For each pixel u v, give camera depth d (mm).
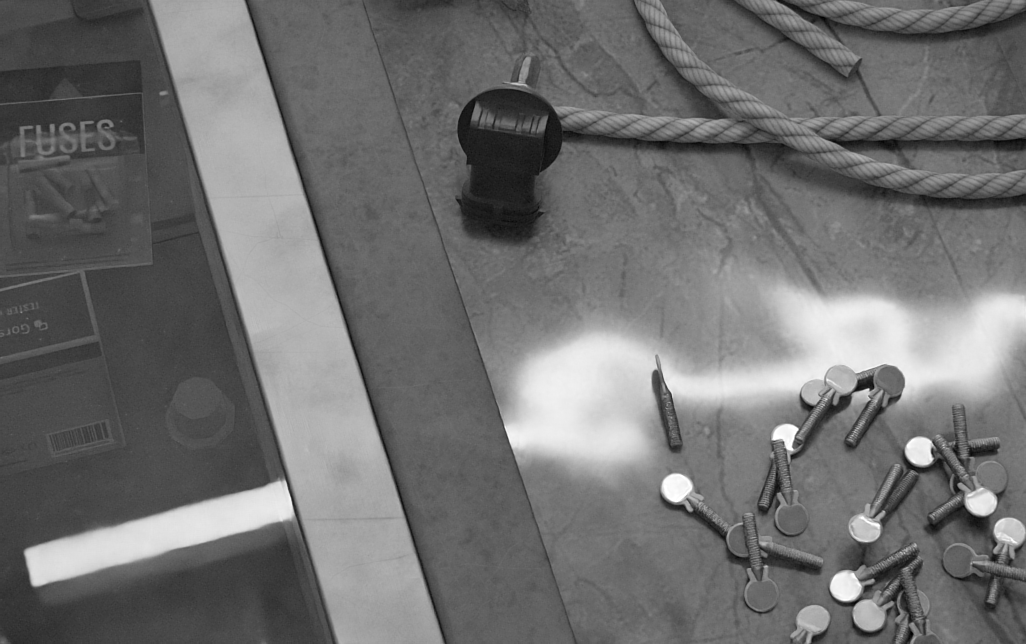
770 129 830
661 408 800
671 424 793
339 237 825
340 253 823
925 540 783
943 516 782
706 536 782
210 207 829
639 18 863
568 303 815
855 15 858
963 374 808
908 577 769
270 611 1215
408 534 781
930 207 834
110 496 1238
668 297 817
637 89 851
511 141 803
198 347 1275
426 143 840
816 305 817
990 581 774
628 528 782
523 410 799
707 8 866
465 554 778
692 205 832
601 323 813
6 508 1234
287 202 830
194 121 843
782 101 850
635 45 859
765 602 771
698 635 768
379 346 808
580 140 842
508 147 805
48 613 1212
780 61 857
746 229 829
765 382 805
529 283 818
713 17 864
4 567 1221
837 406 802
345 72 852
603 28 861
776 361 808
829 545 781
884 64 858
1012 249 828
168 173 1894
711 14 865
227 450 1251
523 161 807
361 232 826
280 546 1229
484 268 820
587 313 814
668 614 770
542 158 814
